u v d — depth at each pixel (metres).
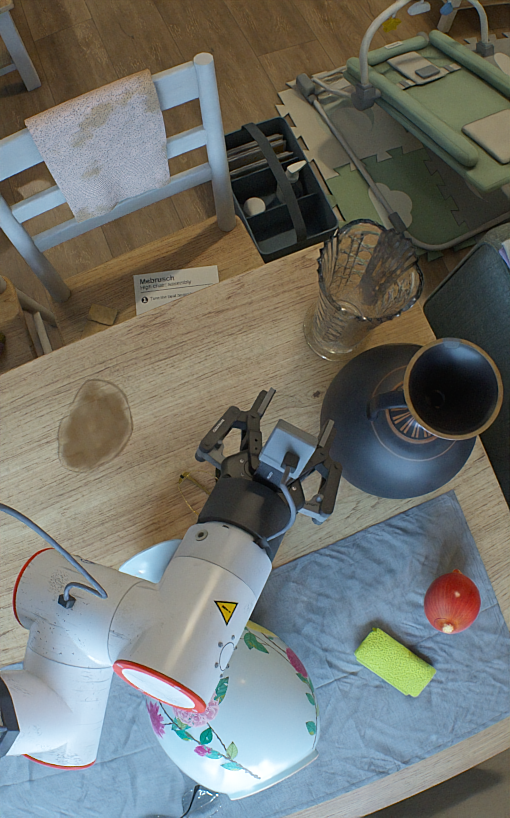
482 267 1.062
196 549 0.523
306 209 1.607
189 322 0.843
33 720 0.465
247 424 0.628
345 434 0.677
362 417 0.660
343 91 1.539
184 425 0.826
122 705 0.776
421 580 0.798
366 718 0.773
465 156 1.255
